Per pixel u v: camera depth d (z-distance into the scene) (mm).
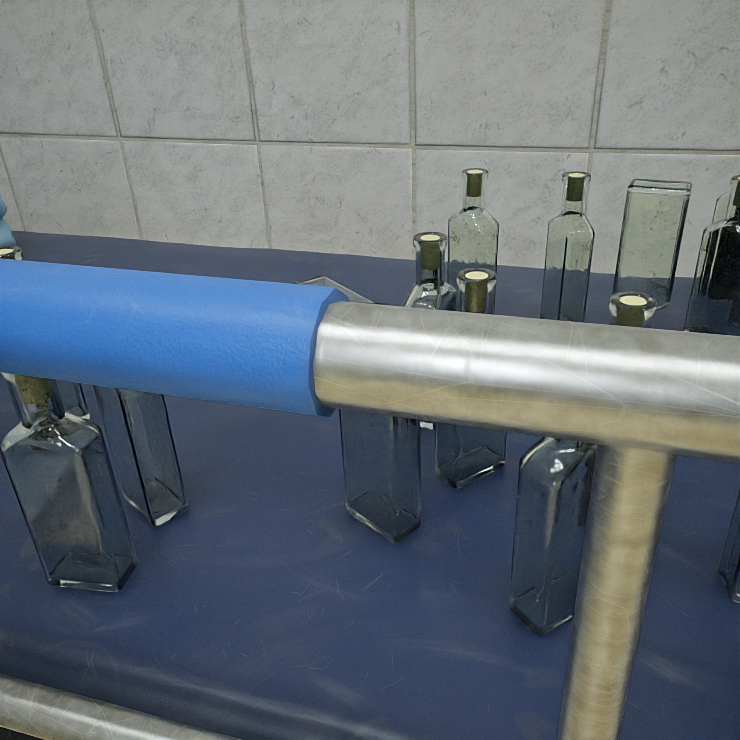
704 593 354
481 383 124
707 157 752
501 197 836
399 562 381
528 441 477
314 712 309
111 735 240
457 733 296
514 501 421
